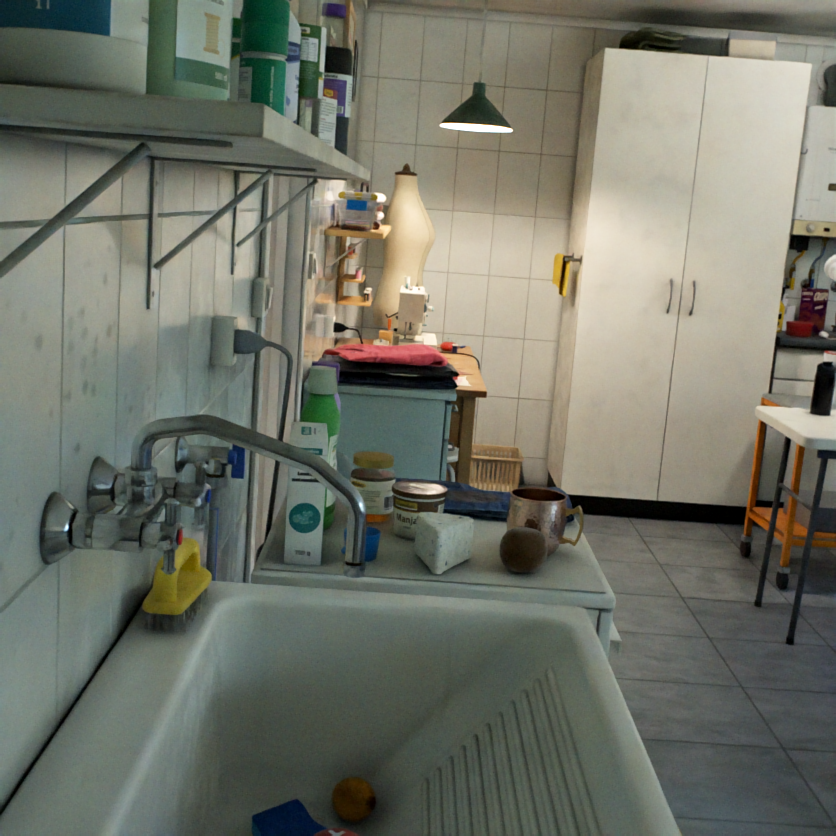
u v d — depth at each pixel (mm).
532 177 5773
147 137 716
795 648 3985
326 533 1919
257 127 630
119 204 1223
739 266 5282
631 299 5309
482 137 5736
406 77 5682
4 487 926
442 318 5904
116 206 1211
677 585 4574
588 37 5649
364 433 3629
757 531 5470
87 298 1126
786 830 2778
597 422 5416
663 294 5305
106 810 974
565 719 1298
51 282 1009
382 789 1532
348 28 4300
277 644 1520
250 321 2317
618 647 1785
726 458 5450
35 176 945
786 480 5532
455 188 5782
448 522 1781
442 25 5637
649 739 3210
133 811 1012
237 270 2093
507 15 5617
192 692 1282
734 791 2950
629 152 5186
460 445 4224
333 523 1980
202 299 1756
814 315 5664
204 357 1811
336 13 1703
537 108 5711
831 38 5641
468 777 1382
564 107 5710
